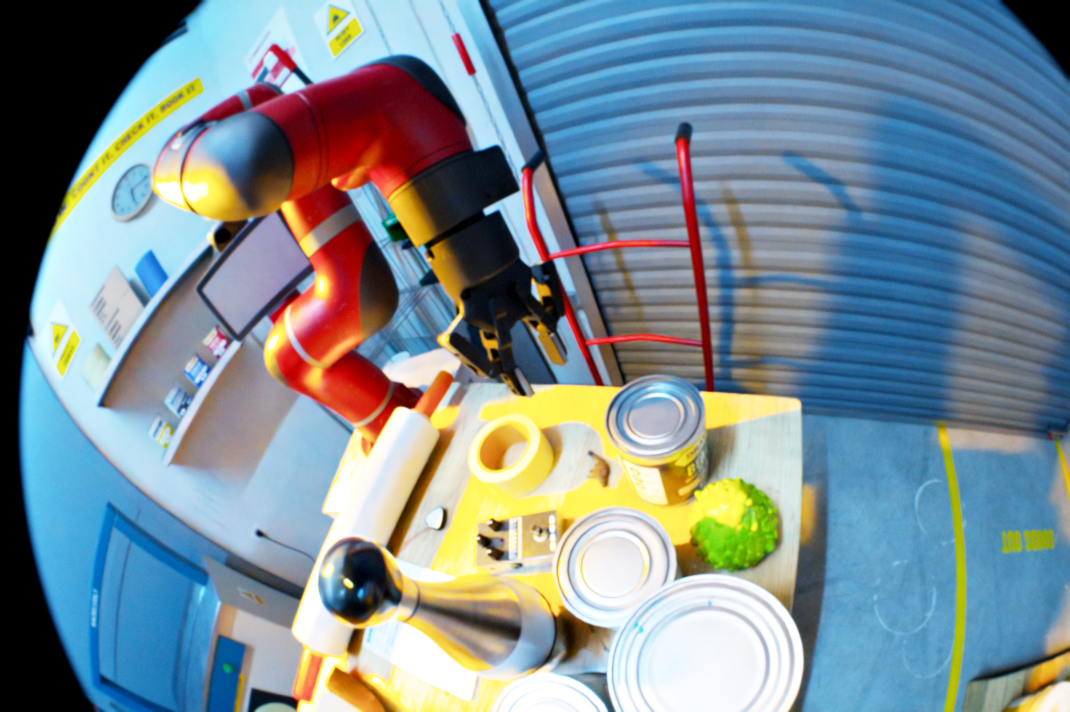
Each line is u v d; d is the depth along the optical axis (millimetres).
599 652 340
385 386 689
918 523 978
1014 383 788
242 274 381
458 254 249
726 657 153
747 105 606
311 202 332
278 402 1414
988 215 475
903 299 841
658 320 1286
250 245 360
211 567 823
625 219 988
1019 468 856
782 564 341
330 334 451
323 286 417
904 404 1159
